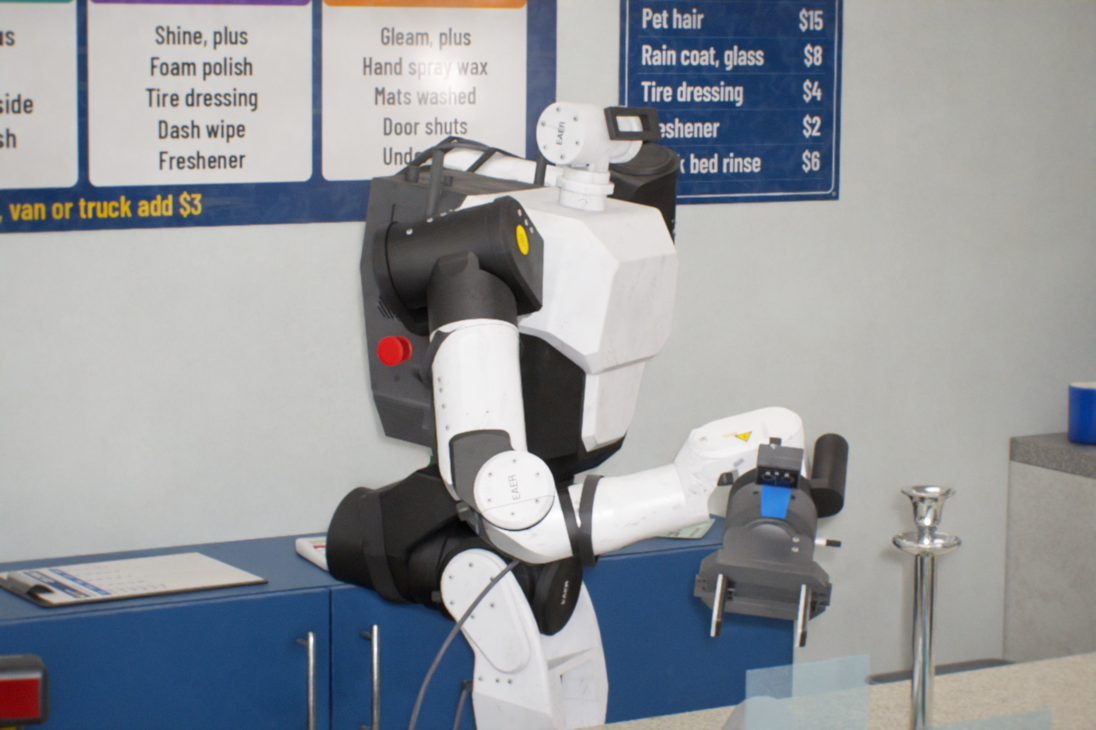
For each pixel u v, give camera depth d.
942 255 4.439
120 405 3.733
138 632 3.392
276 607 3.486
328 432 3.901
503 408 2.660
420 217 2.915
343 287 3.887
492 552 2.961
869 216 4.353
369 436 3.936
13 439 3.659
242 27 3.759
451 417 2.661
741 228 4.229
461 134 3.955
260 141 3.793
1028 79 4.490
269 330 3.835
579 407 2.882
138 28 3.681
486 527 2.644
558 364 2.855
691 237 4.183
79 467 3.712
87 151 3.664
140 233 3.719
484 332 2.682
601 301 2.832
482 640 2.953
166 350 3.759
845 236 4.333
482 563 2.943
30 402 3.665
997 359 4.524
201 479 3.808
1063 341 4.594
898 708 2.686
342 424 3.912
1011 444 4.550
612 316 2.855
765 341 4.277
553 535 2.618
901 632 4.485
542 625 2.973
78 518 3.720
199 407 3.794
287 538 3.860
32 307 3.652
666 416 4.197
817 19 4.255
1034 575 4.517
